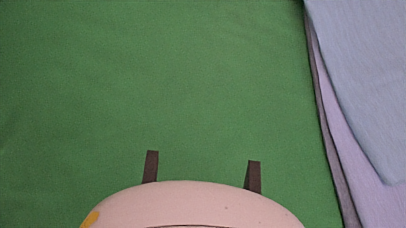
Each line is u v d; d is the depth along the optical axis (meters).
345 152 0.494
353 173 0.491
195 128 0.473
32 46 0.436
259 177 0.243
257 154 0.489
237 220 0.207
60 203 0.430
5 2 0.433
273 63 0.504
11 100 0.427
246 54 0.497
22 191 0.422
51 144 0.432
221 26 0.492
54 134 0.434
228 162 0.479
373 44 0.508
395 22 0.521
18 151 0.424
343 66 0.492
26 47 0.435
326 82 0.500
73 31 0.448
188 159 0.467
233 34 0.495
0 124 0.422
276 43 0.508
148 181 0.236
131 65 0.461
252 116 0.491
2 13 0.432
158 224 0.204
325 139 0.503
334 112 0.499
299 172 0.500
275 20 0.510
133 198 0.215
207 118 0.477
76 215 0.432
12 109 0.426
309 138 0.508
